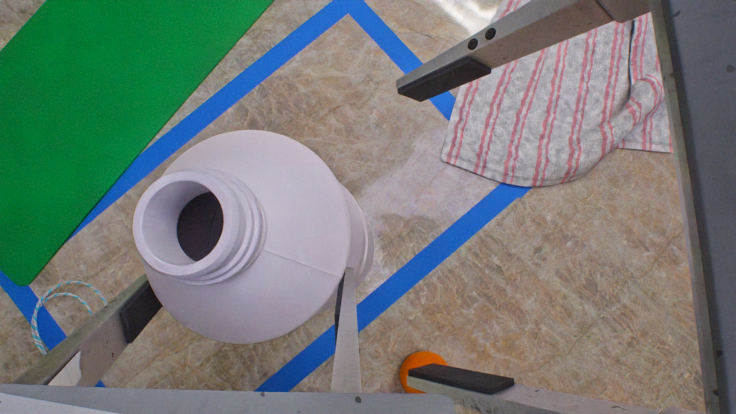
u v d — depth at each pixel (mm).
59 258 510
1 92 526
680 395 502
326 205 142
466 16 549
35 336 498
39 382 102
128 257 511
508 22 119
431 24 547
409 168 527
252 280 127
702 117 66
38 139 520
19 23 540
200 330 142
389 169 526
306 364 501
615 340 508
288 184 136
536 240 520
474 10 550
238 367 499
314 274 138
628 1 102
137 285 149
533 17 113
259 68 537
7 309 502
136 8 540
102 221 515
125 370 497
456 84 146
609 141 487
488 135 528
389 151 529
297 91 535
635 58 533
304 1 548
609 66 540
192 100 532
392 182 525
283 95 534
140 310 145
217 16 540
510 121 530
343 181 524
